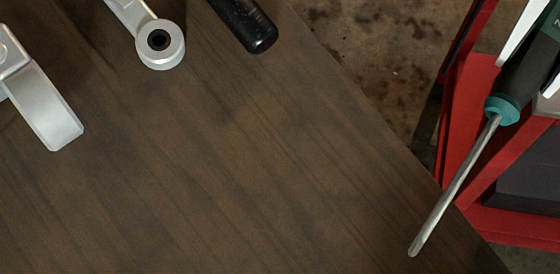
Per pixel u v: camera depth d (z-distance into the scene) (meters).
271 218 0.734
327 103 0.760
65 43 0.770
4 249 0.725
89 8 0.779
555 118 0.892
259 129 0.753
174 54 0.748
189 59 0.768
